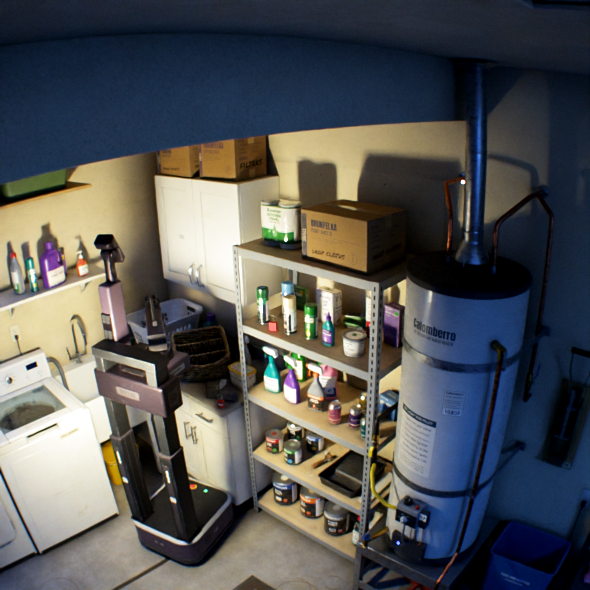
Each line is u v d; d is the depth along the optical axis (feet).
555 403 7.446
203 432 11.008
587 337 6.822
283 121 4.187
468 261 6.524
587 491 7.292
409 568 7.833
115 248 8.473
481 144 6.062
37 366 10.763
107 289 8.392
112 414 8.927
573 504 7.549
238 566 9.757
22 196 9.172
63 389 10.516
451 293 6.153
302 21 3.102
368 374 7.902
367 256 7.503
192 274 10.992
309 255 8.283
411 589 8.704
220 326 11.598
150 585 9.123
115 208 12.076
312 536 10.210
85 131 2.969
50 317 11.402
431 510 7.373
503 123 6.806
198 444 11.282
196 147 10.103
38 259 10.860
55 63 2.672
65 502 9.764
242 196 9.457
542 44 3.302
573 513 7.577
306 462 10.323
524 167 6.808
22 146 2.681
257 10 2.586
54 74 2.692
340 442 8.775
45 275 10.263
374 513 10.587
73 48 2.726
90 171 11.322
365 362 8.210
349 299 9.747
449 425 6.767
